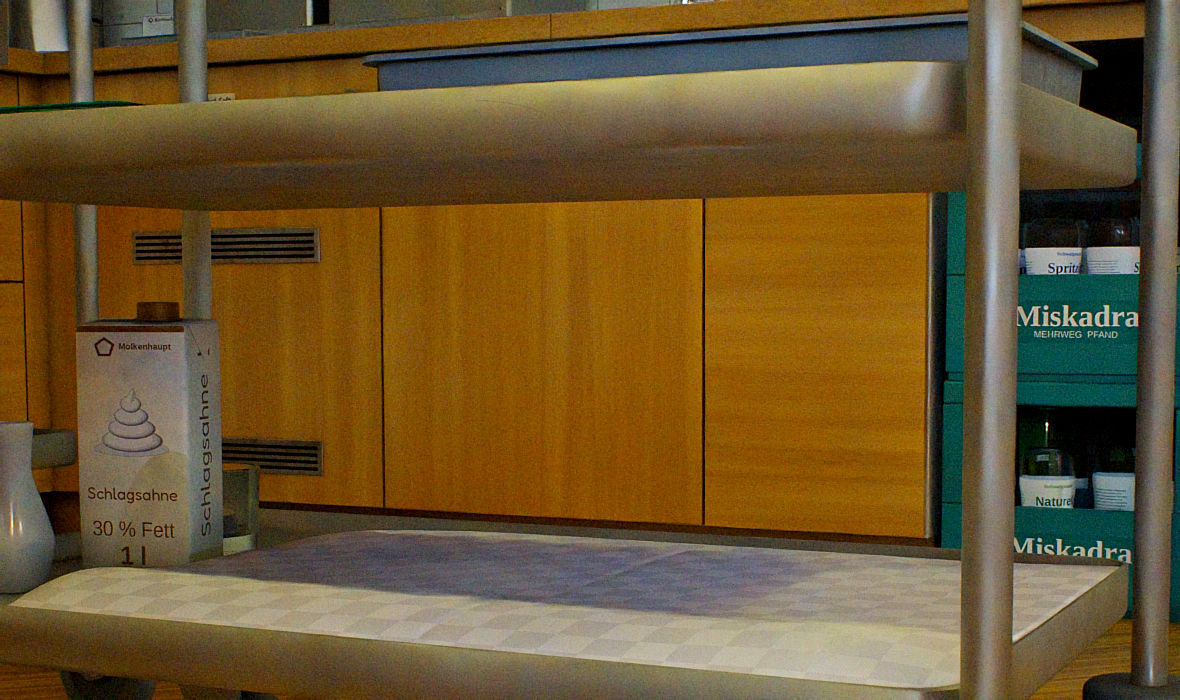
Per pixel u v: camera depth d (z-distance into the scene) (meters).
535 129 0.975
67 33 3.715
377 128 1.017
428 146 1.004
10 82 3.376
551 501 3.048
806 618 1.118
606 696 0.983
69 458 2.050
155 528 1.392
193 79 1.644
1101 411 3.262
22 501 1.329
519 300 3.046
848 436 2.818
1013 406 0.886
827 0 2.742
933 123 0.888
